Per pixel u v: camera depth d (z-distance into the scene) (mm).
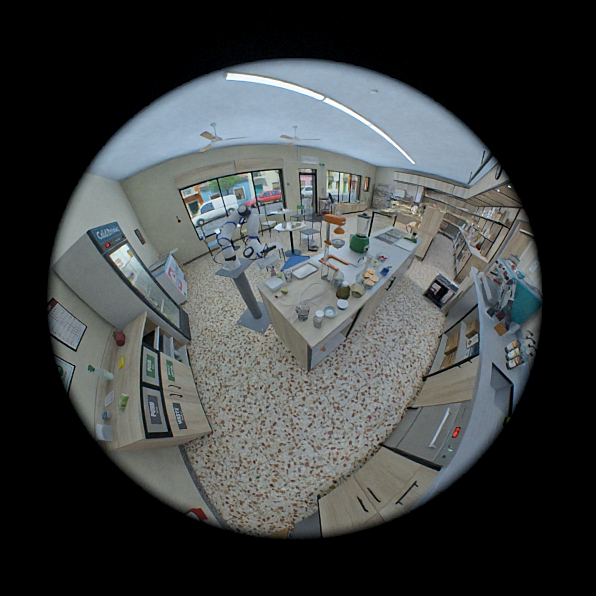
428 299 1852
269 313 1330
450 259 2903
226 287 2578
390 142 1849
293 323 833
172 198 2315
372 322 1752
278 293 1030
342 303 858
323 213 5697
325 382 1294
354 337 1633
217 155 2254
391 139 1641
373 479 366
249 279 2682
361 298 925
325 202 5567
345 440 839
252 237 1095
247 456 761
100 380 368
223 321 1984
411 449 407
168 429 481
